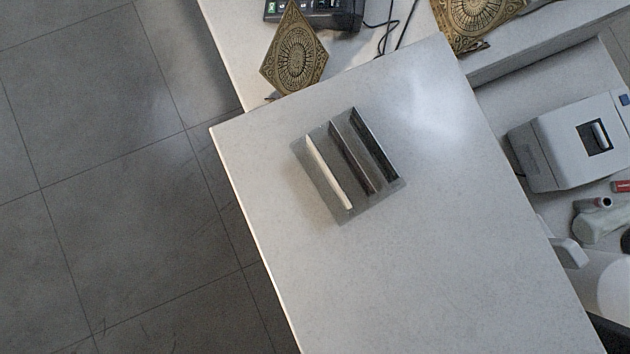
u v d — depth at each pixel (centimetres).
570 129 69.5
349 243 43.3
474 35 62.5
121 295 148.2
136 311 147.5
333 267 43.0
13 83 158.1
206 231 151.8
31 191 152.7
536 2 64.5
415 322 42.4
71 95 157.9
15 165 153.9
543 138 70.9
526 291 43.0
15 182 153.0
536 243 43.7
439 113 45.4
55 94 157.8
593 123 69.0
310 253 43.1
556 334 42.5
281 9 64.7
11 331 146.0
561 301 42.9
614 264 65.8
